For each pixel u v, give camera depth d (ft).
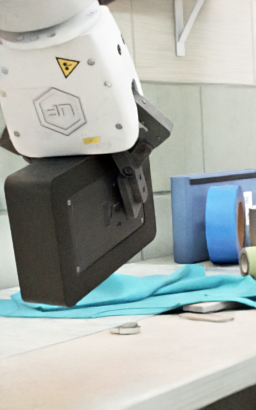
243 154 6.124
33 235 2.112
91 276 2.235
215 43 5.852
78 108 2.120
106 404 2.352
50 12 1.956
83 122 2.146
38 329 3.373
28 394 2.485
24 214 2.103
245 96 6.137
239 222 5.039
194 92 5.675
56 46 2.033
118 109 2.102
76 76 2.067
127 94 2.110
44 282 2.144
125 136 2.143
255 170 5.518
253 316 3.433
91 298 3.880
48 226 2.081
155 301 3.809
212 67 5.827
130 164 2.249
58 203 2.081
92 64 2.048
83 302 3.716
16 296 3.986
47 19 1.964
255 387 6.280
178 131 5.548
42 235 2.099
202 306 3.462
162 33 5.414
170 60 5.479
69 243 2.134
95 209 2.239
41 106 2.147
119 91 2.081
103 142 2.166
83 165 2.172
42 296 2.161
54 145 2.208
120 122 2.122
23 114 2.175
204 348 2.940
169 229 5.488
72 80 2.075
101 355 2.914
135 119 2.153
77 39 2.014
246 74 6.145
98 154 2.233
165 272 4.714
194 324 3.339
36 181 2.068
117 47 2.068
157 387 2.494
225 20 5.941
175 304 3.699
